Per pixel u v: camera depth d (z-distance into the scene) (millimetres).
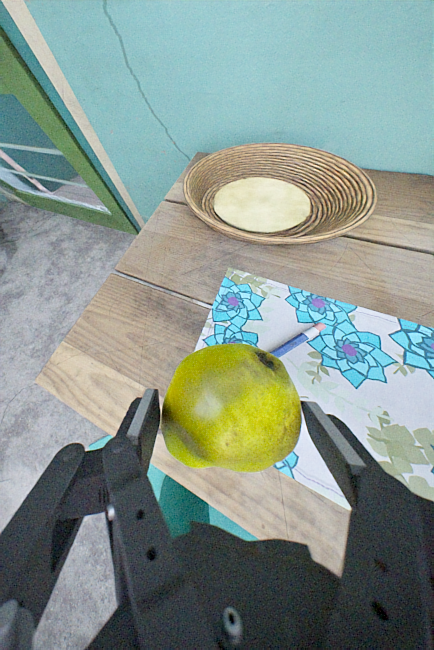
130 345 224
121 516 60
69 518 75
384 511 61
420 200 272
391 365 182
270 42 230
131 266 281
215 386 100
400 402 168
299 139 321
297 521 143
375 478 69
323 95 258
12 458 718
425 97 226
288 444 94
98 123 450
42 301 1050
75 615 524
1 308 1063
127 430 100
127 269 280
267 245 268
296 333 207
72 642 503
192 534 59
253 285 241
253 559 53
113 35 280
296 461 158
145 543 54
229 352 115
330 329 204
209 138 381
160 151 461
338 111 268
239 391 97
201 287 249
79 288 1061
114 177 659
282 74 253
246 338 210
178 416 102
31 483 674
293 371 190
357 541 52
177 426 104
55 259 1193
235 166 332
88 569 561
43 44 333
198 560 54
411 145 274
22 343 943
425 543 59
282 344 200
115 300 257
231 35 237
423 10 177
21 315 1024
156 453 173
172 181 554
